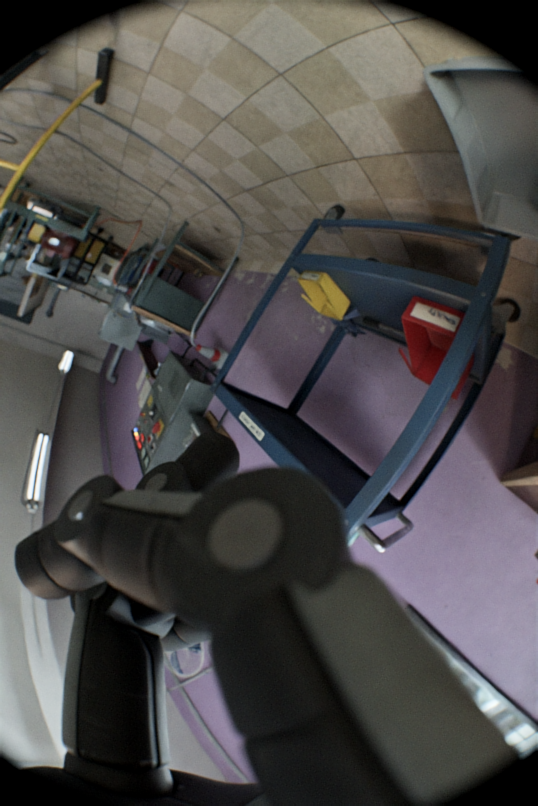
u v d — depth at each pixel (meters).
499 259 0.288
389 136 0.300
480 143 0.170
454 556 0.577
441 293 0.379
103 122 0.458
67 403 4.274
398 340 0.811
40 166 0.896
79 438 3.720
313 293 0.802
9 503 1.879
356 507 0.408
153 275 1.653
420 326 0.557
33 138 0.474
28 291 3.136
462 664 0.382
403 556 0.693
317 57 0.147
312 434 0.971
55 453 3.058
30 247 2.992
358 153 0.405
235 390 0.868
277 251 1.406
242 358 1.564
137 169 0.894
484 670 0.326
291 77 0.223
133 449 2.586
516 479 0.341
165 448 1.665
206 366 1.711
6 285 3.623
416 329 0.553
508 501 0.507
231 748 0.724
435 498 0.680
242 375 1.520
